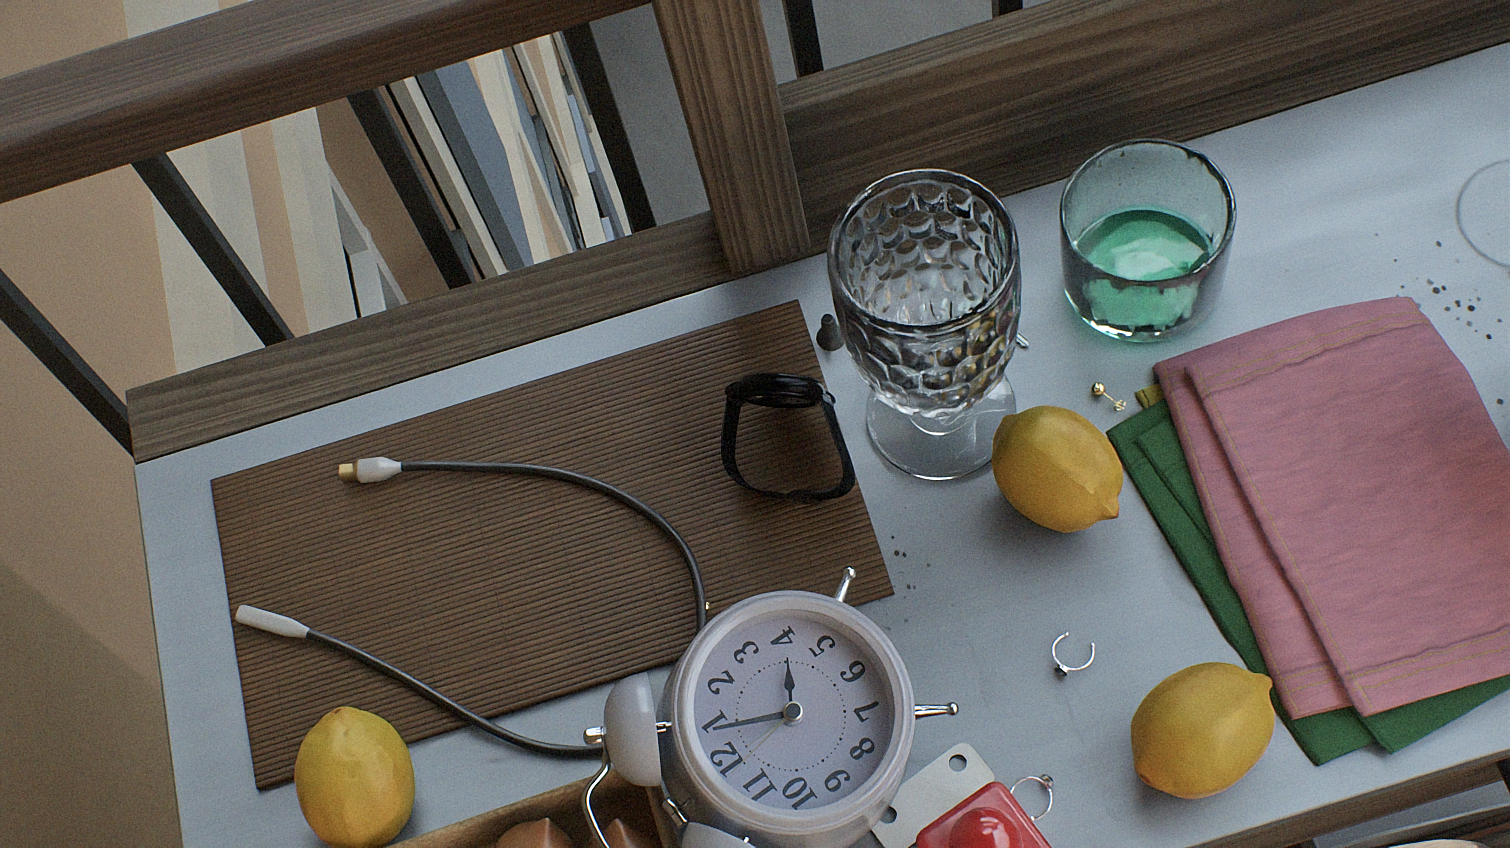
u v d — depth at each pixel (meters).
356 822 0.878
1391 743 0.862
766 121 0.920
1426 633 0.871
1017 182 1.028
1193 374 0.945
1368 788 0.862
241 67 0.914
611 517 0.969
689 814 0.868
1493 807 1.459
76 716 1.271
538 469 0.980
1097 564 0.927
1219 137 1.022
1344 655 0.872
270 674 0.956
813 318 1.008
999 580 0.930
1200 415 0.938
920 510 0.952
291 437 1.020
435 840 0.878
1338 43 1.019
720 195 0.961
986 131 1.004
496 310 1.037
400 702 0.940
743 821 0.823
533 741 0.920
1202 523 0.921
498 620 0.952
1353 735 0.868
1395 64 1.027
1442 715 0.864
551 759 0.921
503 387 1.015
